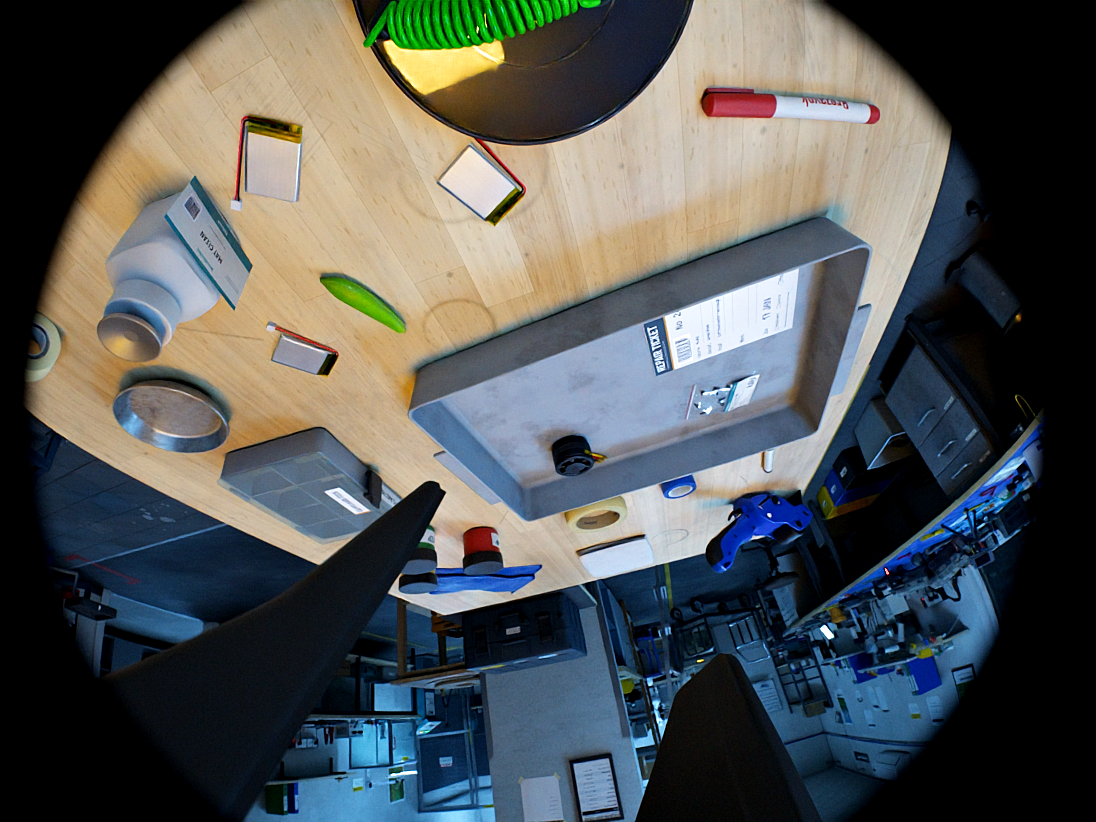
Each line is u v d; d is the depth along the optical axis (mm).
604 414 519
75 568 2608
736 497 813
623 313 351
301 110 231
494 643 2115
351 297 328
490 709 2438
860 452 2767
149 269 215
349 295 327
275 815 3600
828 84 255
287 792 3712
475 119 219
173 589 3076
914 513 3185
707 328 425
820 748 6394
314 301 339
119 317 196
